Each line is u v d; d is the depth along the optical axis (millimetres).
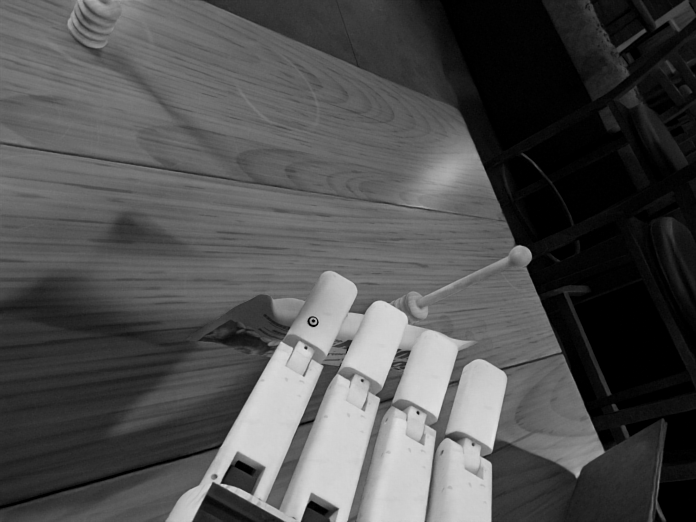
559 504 404
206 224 285
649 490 324
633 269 2000
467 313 430
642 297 2264
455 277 442
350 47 2123
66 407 202
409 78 2390
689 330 1039
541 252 1228
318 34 1989
